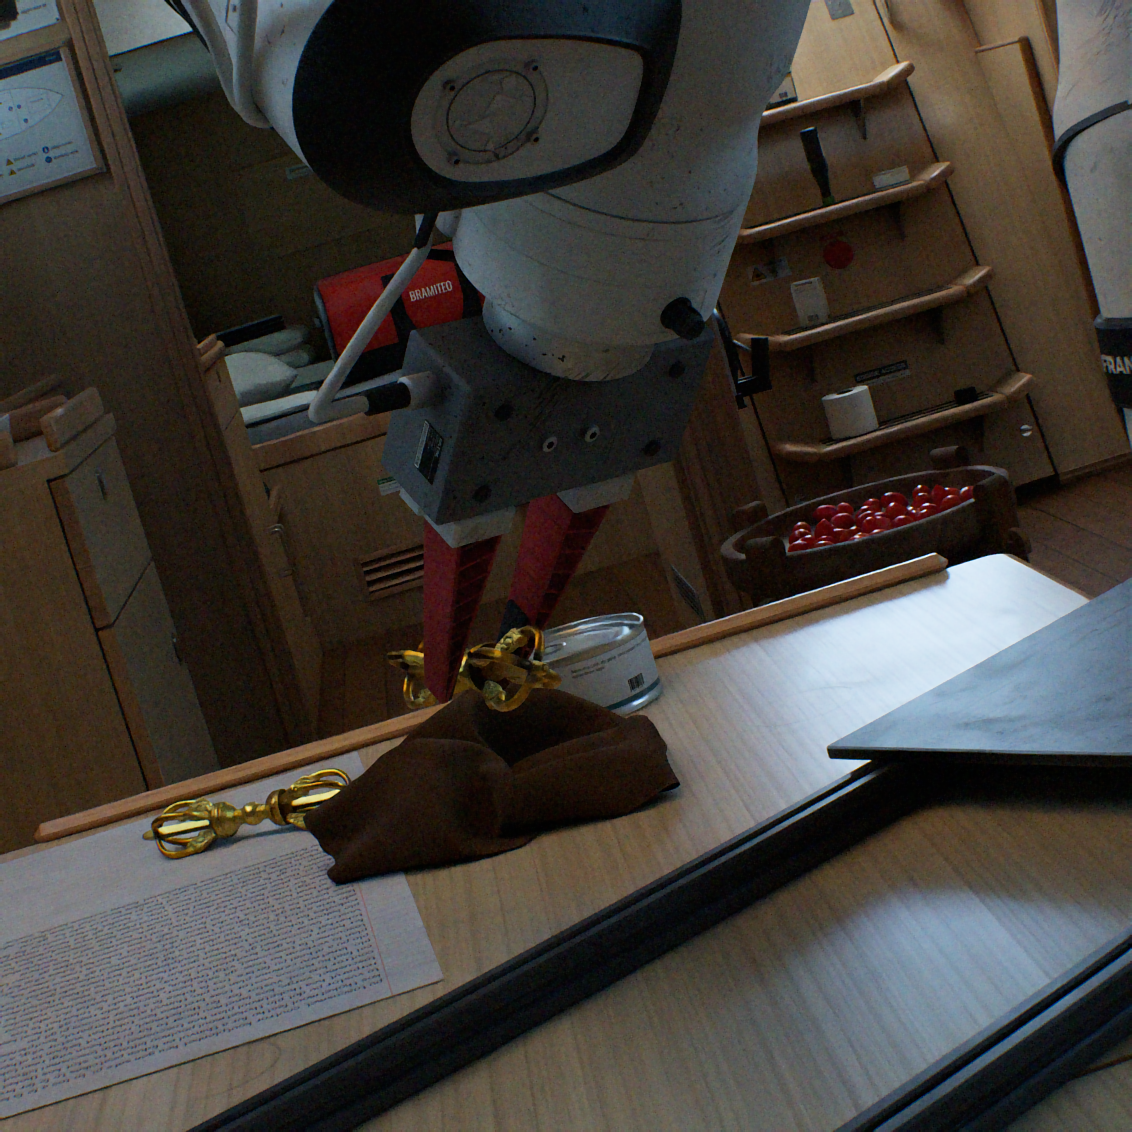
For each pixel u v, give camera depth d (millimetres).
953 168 5381
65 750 2179
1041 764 870
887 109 5597
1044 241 5495
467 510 775
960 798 929
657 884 869
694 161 693
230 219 7914
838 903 852
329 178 635
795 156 5576
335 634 6023
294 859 1133
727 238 725
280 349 7340
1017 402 5398
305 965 962
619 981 840
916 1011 732
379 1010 883
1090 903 776
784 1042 740
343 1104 773
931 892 834
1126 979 662
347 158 624
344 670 5694
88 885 1197
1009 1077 631
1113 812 857
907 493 3780
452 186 633
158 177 7874
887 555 3378
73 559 2166
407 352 760
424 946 942
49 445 2168
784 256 5512
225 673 4197
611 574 5916
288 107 622
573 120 638
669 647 1336
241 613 4184
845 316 5377
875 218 5527
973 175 5545
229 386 5296
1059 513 5058
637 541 6047
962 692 979
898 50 5636
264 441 5962
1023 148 5470
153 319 4097
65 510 2148
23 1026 986
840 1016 747
